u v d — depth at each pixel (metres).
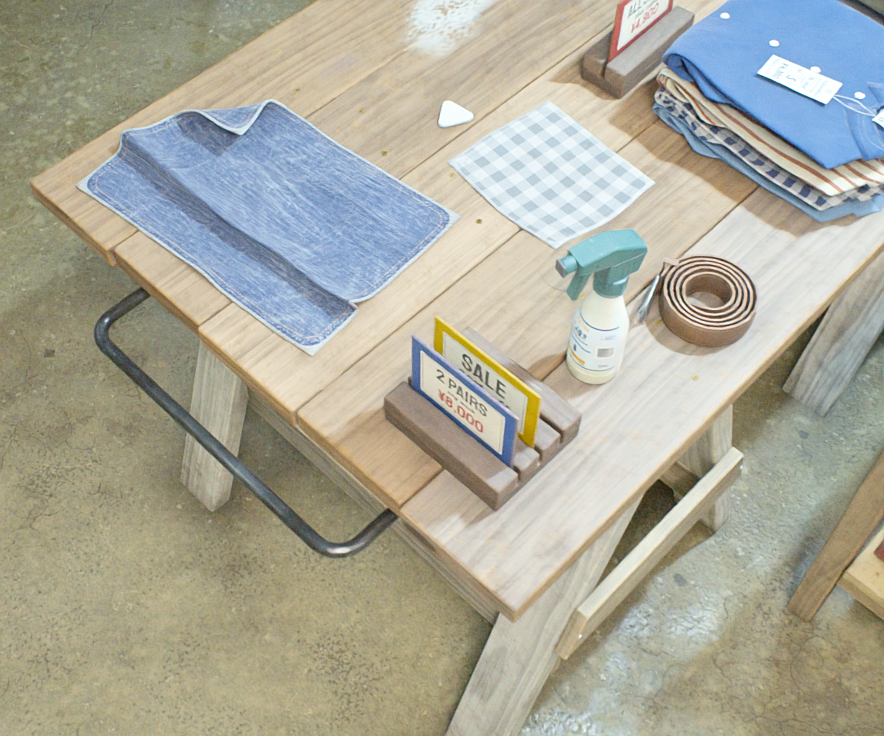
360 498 1.704
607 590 1.445
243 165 1.381
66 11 2.631
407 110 1.437
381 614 1.833
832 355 1.985
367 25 1.525
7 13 2.625
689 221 1.340
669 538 1.513
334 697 1.759
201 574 1.869
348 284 1.276
